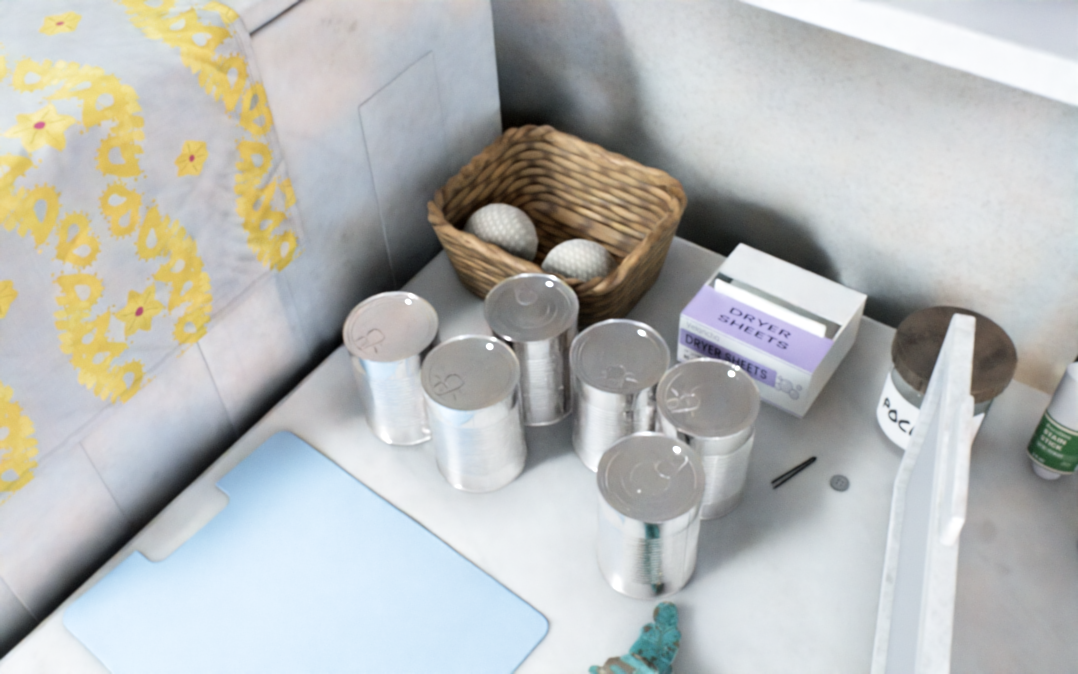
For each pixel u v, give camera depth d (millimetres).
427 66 984
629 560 784
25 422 769
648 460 775
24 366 747
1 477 772
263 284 917
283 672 793
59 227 721
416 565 846
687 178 1214
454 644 801
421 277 1061
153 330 833
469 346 854
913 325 852
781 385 913
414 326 872
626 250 1060
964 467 613
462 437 837
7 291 709
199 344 890
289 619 821
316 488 899
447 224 970
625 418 836
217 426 956
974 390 807
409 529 868
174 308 842
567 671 787
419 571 843
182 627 821
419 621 815
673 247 1071
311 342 1018
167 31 763
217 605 832
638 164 1009
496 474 877
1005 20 482
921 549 707
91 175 726
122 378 827
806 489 879
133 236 778
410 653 798
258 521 880
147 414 876
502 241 989
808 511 866
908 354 833
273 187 877
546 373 884
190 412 918
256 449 928
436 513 881
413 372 862
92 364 796
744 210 1193
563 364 887
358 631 812
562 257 961
